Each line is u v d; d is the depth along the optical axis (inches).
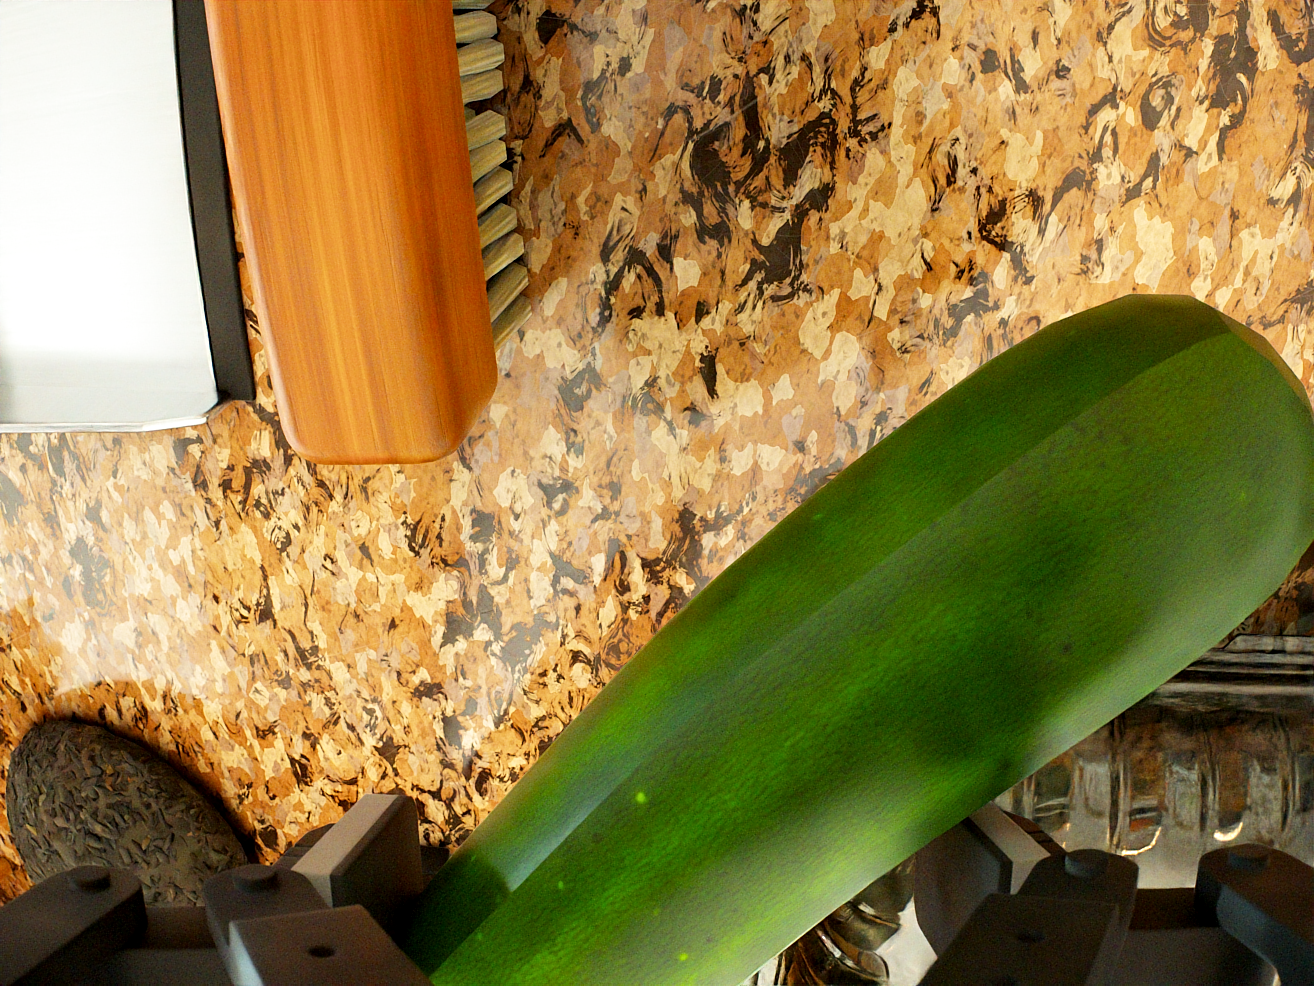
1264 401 3.71
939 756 4.19
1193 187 6.78
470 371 6.40
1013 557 3.97
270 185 5.55
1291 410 3.74
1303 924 2.85
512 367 8.46
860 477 4.65
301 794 11.67
